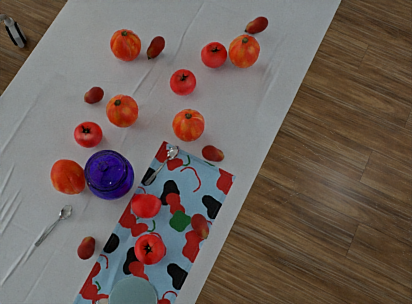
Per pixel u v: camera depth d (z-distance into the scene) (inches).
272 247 69.43
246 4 47.05
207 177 41.56
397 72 78.16
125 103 39.46
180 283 38.80
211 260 39.37
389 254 69.08
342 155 73.76
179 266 39.22
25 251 39.62
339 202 71.47
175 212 40.61
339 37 80.21
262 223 70.52
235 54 42.00
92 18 46.59
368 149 74.05
